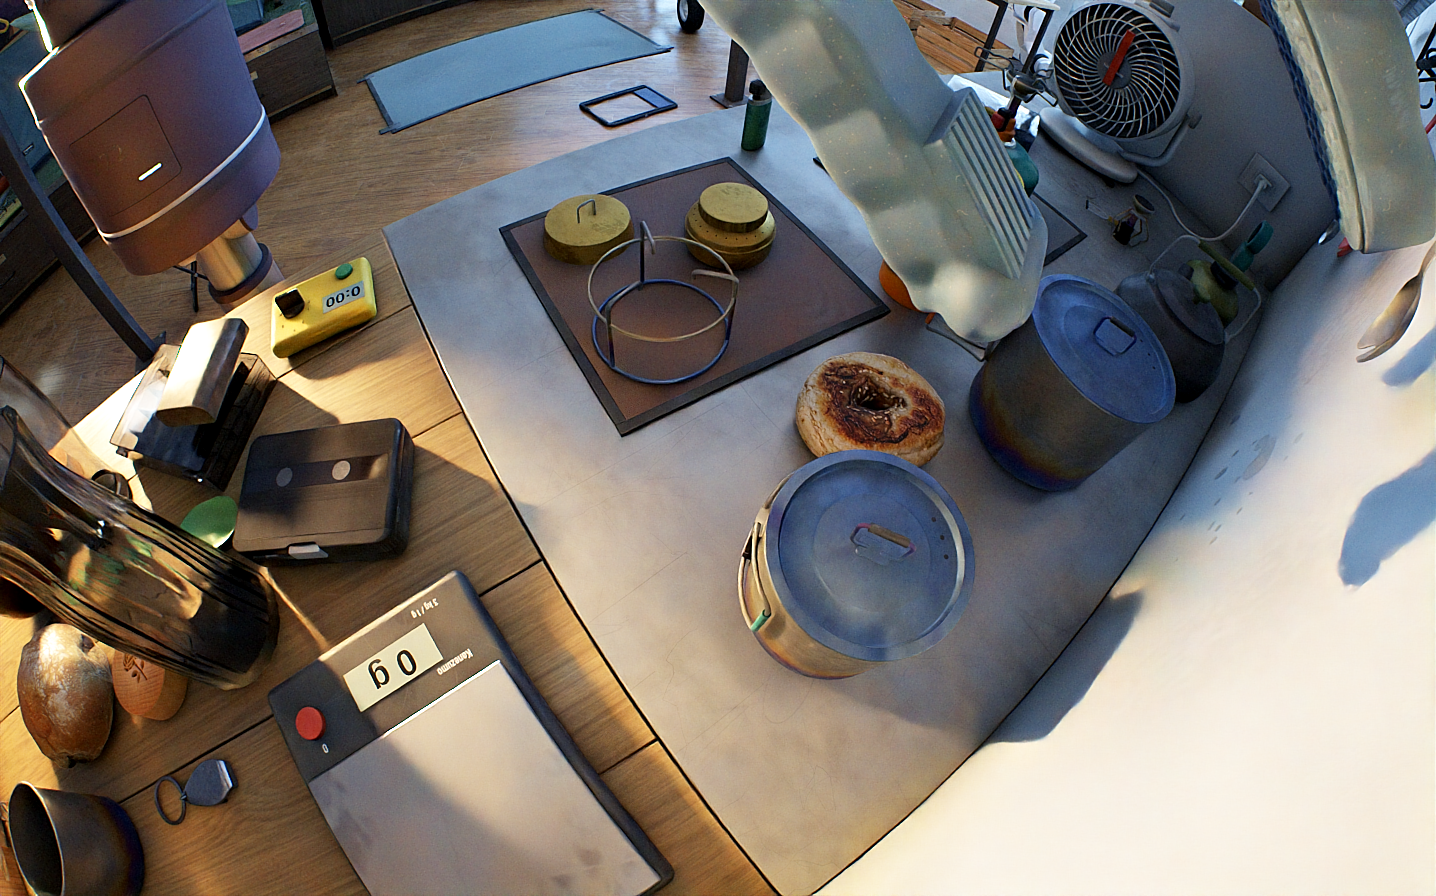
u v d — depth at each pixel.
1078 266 0.502
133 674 0.209
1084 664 0.261
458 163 1.822
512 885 0.202
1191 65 0.448
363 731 0.231
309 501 0.276
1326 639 0.098
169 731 0.217
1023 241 0.106
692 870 0.235
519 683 0.256
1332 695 0.080
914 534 0.250
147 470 0.297
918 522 0.254
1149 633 0.223
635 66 2.301
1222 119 0.518
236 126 0.456
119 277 1.467
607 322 0.333
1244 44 0.418
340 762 0.217
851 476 0.264
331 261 0.410
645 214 0.456
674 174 0.488
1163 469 0.385
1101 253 0.524
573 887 0.206
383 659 0.250
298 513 0.271
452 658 0.257
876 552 0.243
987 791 0.217
